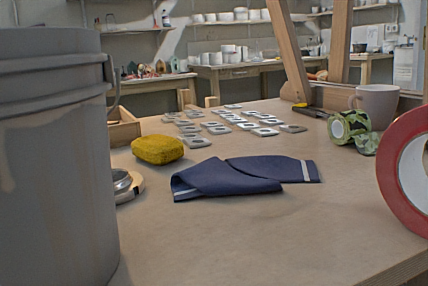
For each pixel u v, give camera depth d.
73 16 2.913
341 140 0.539
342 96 0.780
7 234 0.179
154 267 0.272
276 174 0.438
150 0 3.156
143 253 0.293
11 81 0.166
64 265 0.209
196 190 0.400
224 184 0.395
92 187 0.228
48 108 0.186
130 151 0.604
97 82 0.233
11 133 0.171
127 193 0.396
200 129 0.711
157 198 0.402
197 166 0.443
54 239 0.201
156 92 3.376
